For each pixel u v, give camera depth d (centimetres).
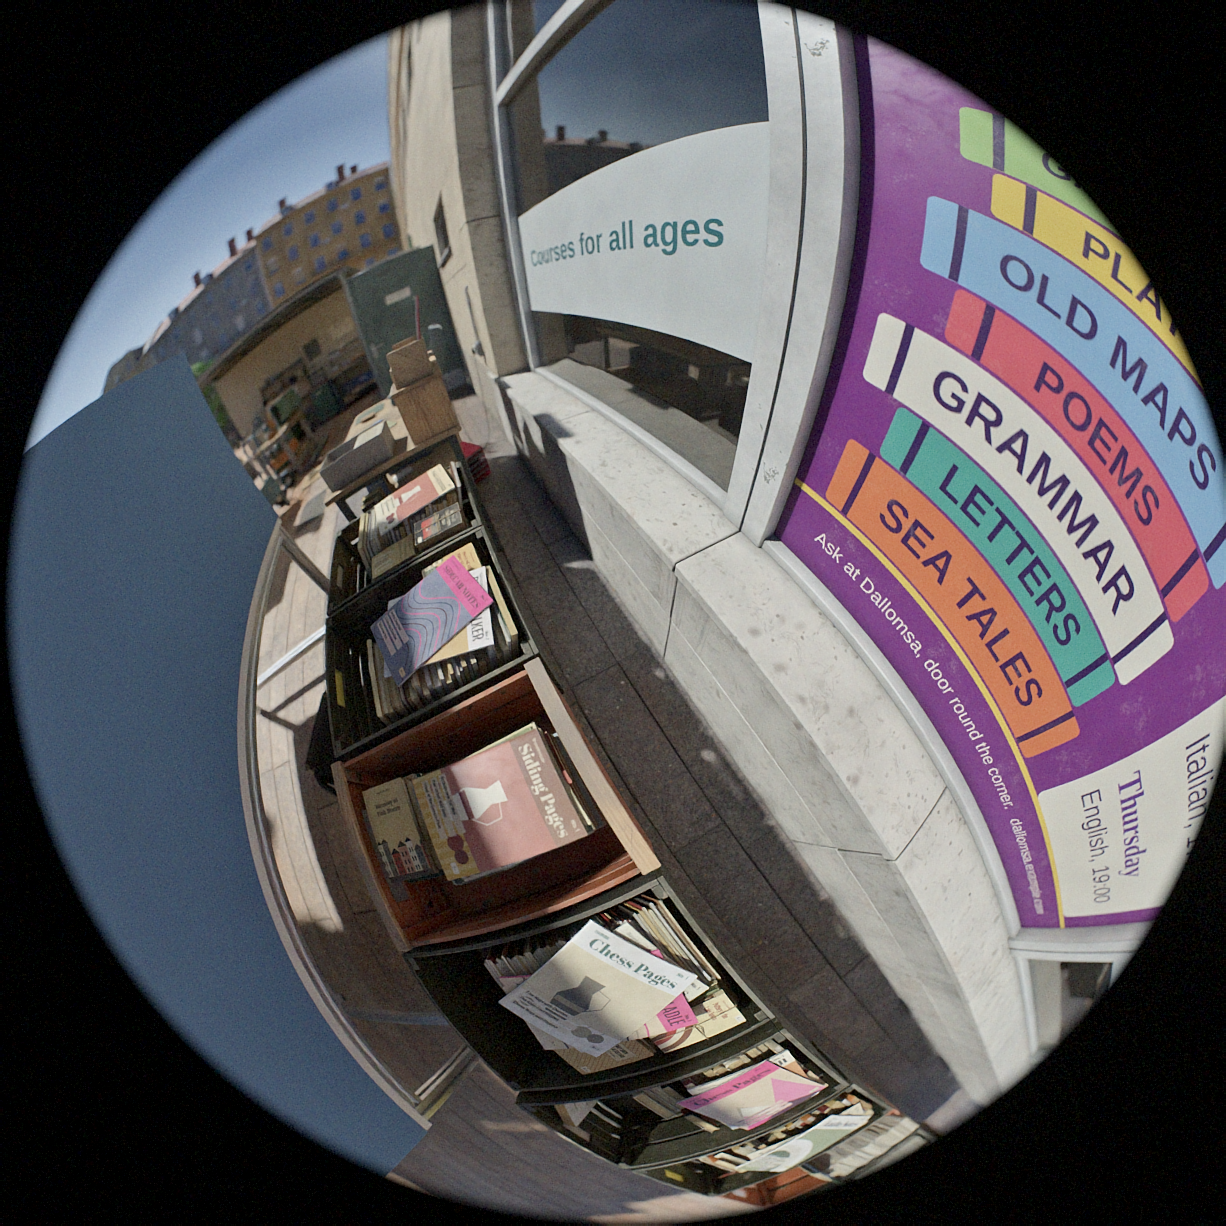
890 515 46.8
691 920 35.9
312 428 422.9
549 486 174.1
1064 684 16.4
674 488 96.3
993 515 26.5
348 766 50.5
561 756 59.2
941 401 26.6
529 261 101.1
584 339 197.4
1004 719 30.4
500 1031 23.8
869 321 28.8
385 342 231.6
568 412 129.4
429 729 57.9
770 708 71.1
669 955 32.1
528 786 47.9
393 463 99.2
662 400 133.1
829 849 66.2
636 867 43.2
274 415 208.8
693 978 27.3
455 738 67.1
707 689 103.6
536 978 27.5
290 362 283.6
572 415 127.3
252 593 54.5
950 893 27.4
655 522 88.5
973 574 33.8
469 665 62.7
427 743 62.9
